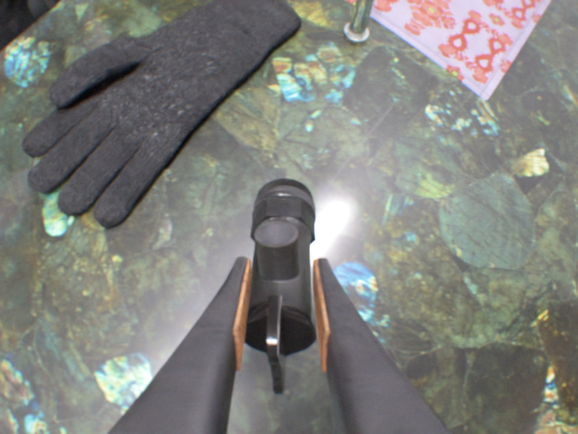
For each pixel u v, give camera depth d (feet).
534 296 0.847
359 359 0.238
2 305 0.764
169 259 0.823
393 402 0.201
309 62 0.990
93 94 0.882
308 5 1.053
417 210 0.890
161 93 0.867
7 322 0.755
